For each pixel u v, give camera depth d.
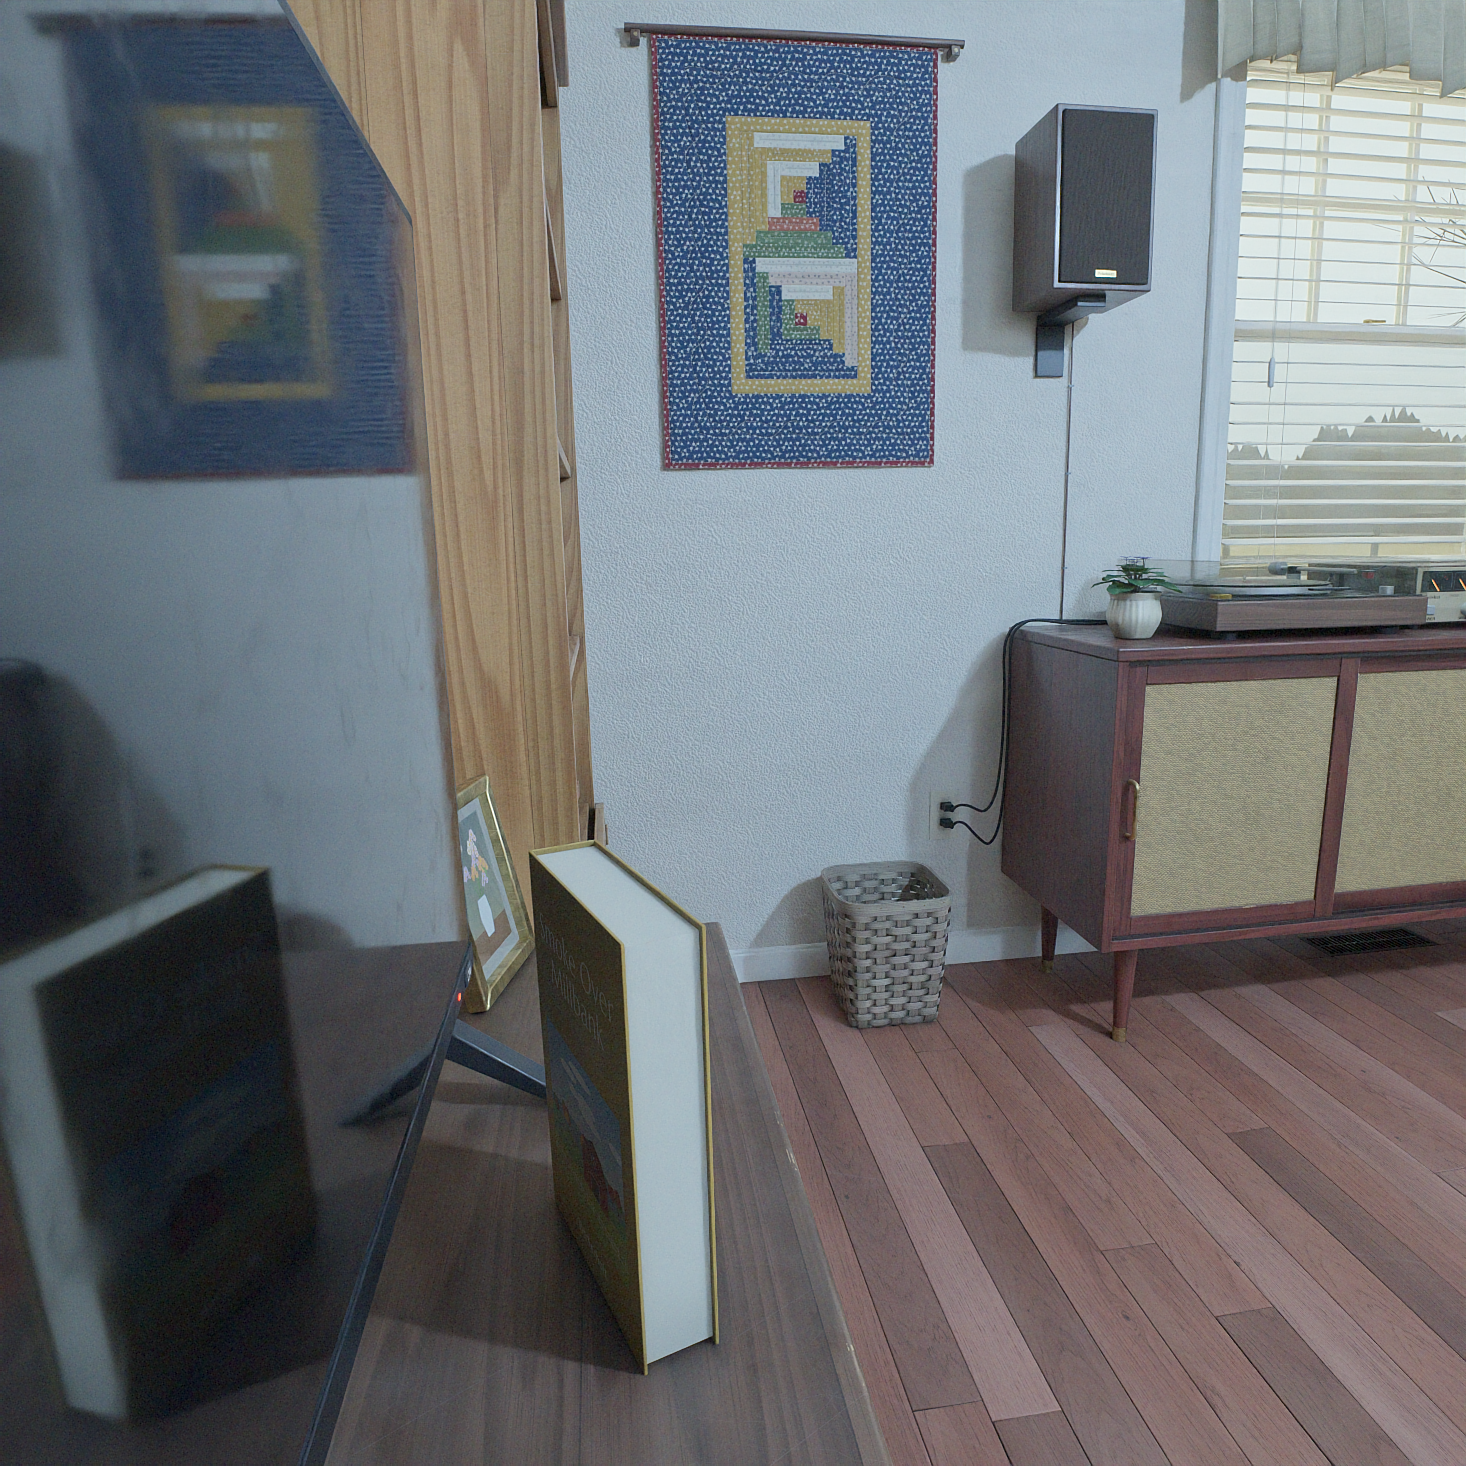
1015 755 2.027
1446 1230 1.276
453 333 0.926
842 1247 1.296
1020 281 1.825
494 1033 0.724
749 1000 2.020
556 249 1.689
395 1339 0.438
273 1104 0.291
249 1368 0.258
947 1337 1.139
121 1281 0.196
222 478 0.276
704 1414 0.397
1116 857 1.666
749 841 2.054
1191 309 1.959
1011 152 1.848
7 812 0.169
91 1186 0.188
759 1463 0.374
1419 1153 1.442
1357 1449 0.966
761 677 1.987
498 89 0.888
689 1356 0.427
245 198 0.302
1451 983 1.988
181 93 0.254
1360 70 1.803
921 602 2.003
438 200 0.901
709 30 1.711
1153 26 1.836
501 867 0.850
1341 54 1.823
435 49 0.874
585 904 0.426
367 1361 0.426
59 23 0.193
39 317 0.185
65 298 0.195
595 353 1.817
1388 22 1.822
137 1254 0.204
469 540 0.967
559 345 1.721
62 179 0.194
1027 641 1.942
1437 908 1.792
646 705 1.965
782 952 2.104
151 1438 0.203
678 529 1.904
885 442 1.915
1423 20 1.828
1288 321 1.988
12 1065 0.166
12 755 0.171
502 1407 0.402
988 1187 1.410
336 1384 0.328
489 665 0.994
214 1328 0.239
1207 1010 1.918
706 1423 0.392
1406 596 1.698
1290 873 1.741
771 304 1.834
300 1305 0.302
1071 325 1.932
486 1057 0.610
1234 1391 1.046
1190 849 1.701
